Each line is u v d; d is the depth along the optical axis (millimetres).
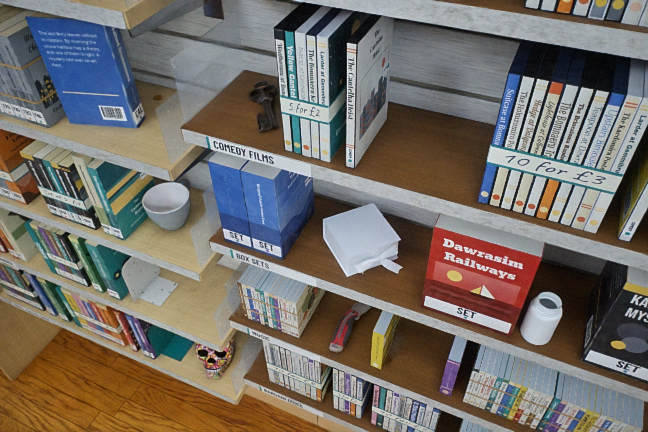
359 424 1299
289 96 730
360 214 999
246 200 920
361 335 1175
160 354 1575
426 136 819
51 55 906
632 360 783
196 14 944
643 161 644
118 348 1593
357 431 1309
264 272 1146
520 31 532
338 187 1077
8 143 1158
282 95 733
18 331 1997
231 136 829
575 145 602
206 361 1487
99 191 1067
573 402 924
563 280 943
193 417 1925
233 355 1567
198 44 987
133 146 950
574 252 936
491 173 674
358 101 698
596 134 584
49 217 1217
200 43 983
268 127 833
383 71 764
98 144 956
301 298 1112
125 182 1109
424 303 899
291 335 1179
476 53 777
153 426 1904
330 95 708
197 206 1232
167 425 1906
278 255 987
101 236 1170
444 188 733
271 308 1140
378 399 1205
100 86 935
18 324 1987
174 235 1168
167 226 1146
